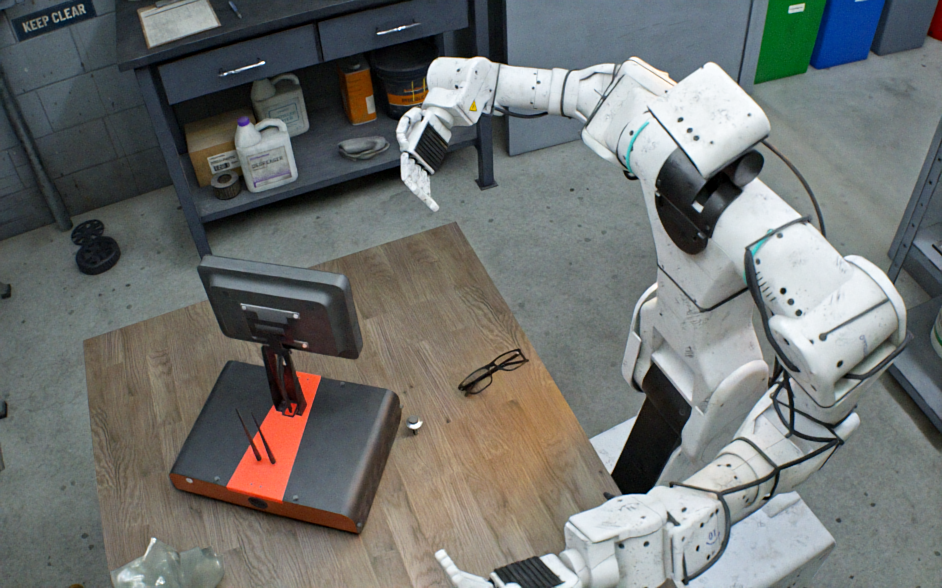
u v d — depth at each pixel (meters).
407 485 1.333
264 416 1.349
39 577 2.009
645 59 3.037
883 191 2.930
